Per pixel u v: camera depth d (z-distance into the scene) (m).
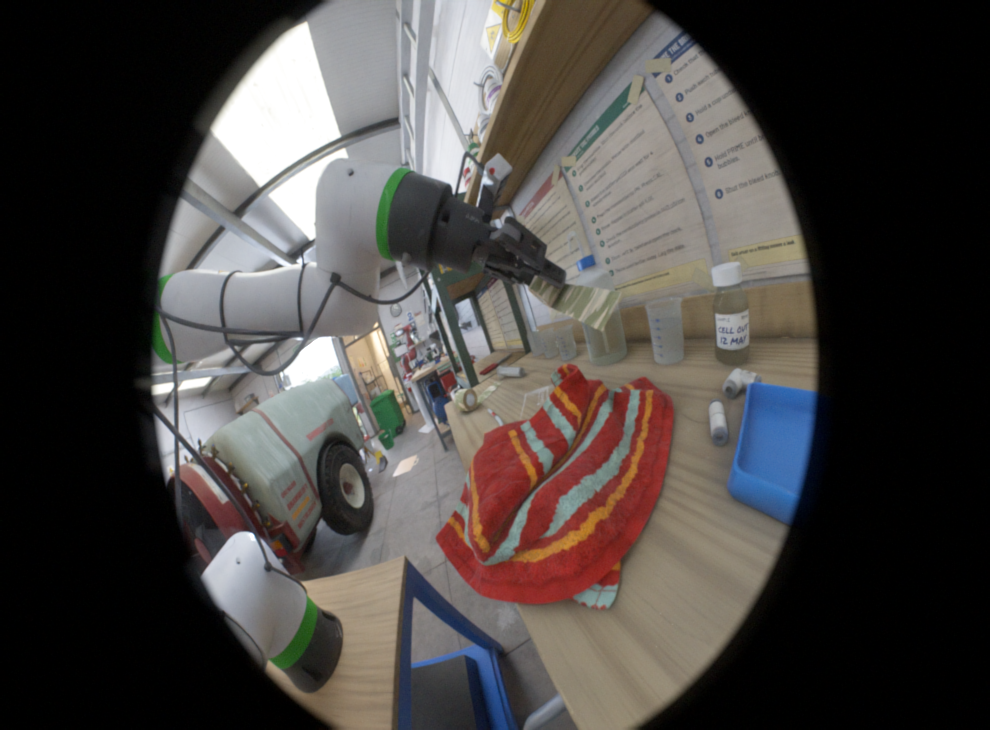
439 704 0.178
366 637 0.151
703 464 0.075
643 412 0.145
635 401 0.156
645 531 0.074
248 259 1.137
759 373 0.068
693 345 0.179
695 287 0.169
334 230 0.156
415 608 0.657
